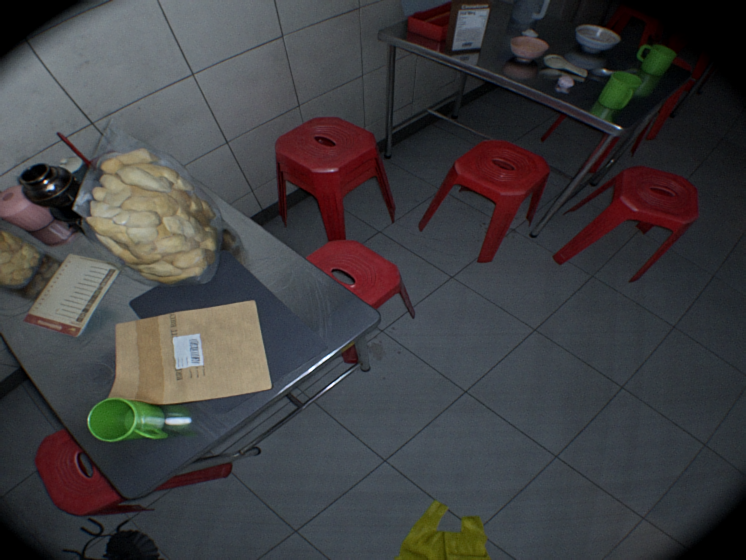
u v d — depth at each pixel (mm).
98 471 897
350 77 1374
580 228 1697
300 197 1791
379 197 1813
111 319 767
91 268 822
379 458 1296
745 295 1516
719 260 1599
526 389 1384
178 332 734
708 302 1509
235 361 710
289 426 1355
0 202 800
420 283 1597
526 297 1552
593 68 1113
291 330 739
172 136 1097
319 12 1053
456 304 1548
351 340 731
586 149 1924
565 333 1476
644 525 1142
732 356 1398
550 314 1515
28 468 1293
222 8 865
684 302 1514
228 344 726
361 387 1410
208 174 1314
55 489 873
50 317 771
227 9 876
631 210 1224
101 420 608
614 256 1626
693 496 1171
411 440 1320
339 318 751
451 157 1916
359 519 1207
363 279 1121
